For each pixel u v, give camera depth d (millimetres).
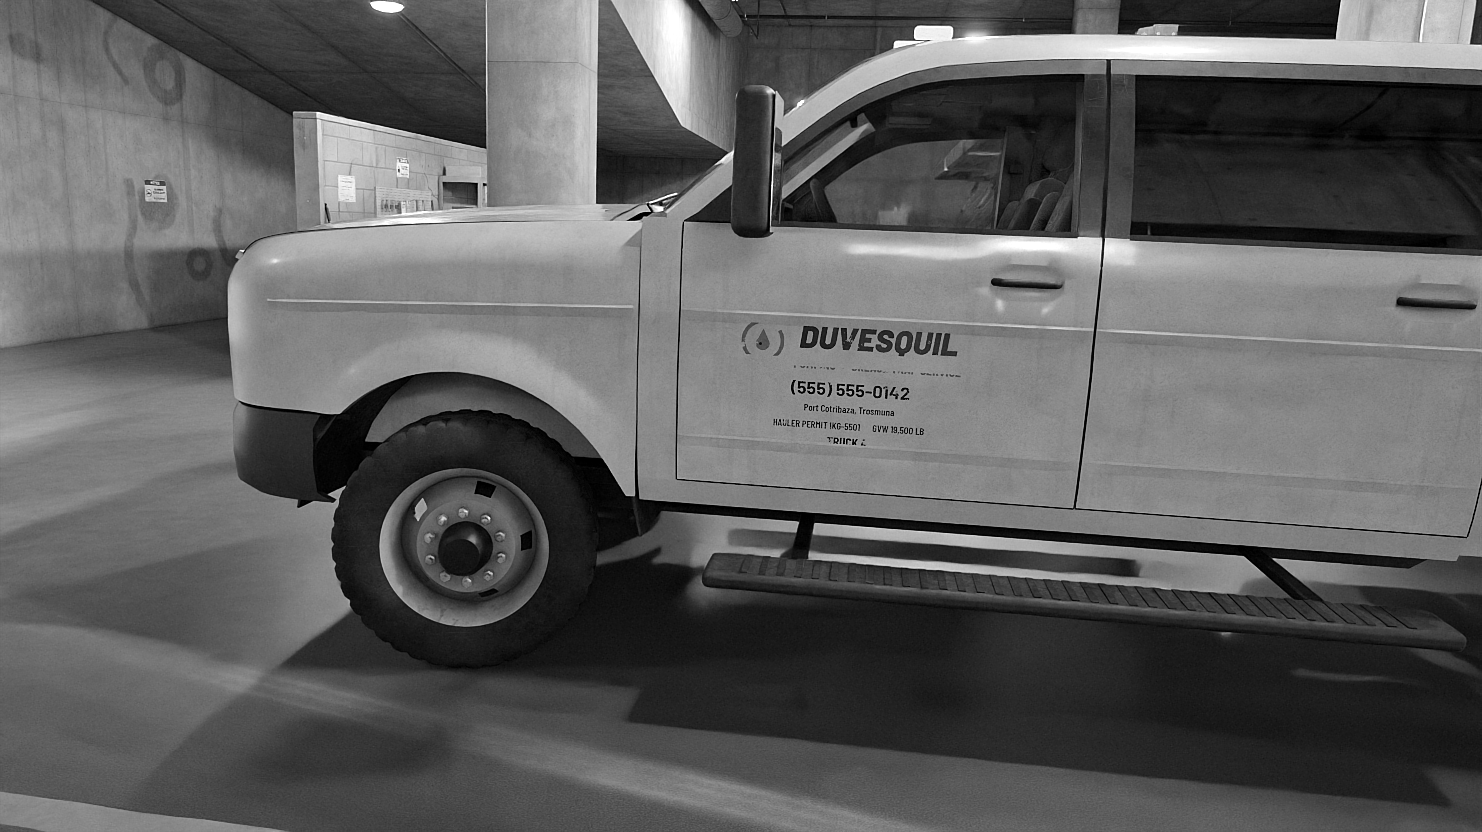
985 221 18486
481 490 3163
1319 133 3861
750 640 3322
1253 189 4213
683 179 19154
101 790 2310
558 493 2923
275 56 11334
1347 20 6096
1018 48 2673
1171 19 16508
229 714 2690
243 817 2234
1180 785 2521
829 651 3259
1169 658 3300
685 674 3050
